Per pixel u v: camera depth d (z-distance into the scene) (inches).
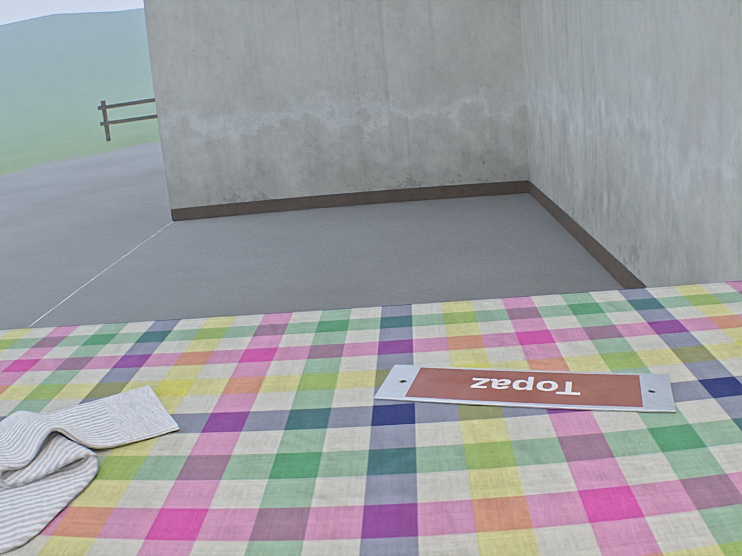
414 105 199.16
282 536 14.22
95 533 14.56
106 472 17.13
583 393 18.97
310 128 202.59
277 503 15.43
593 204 132.81
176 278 148.07
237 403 20.59
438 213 187.89
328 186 207.94
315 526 14.49
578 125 138.51
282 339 25.39
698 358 20.42
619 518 13.61
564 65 144.58
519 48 192.38
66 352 25.86
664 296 26.01
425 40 193.00
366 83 197.71
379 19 191.63
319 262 149.90
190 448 18.14
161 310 127.34
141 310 128.41
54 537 14.42
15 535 14.23
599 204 128.38
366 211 198.96
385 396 20.07
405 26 191.96
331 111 200.74
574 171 146.11
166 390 21.85
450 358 22.45
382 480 16.02
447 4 189.38
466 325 25.12
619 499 14.24
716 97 72.43
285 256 157.56
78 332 28.04
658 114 91.95
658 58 89.01
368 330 25.52
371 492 15.58
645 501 14.02
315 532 14.29
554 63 154.00
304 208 210.20
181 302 131.04
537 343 22.92
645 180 100.66
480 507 14.62
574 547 12.93
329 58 195.81
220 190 209.65
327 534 14.19
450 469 16.20
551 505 14.37
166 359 24.41
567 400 18.69
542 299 27.02
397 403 19.76
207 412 20.15
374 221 184.98
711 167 76.20
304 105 200.48
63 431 17.49
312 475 16.48
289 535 14.24
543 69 166.99
